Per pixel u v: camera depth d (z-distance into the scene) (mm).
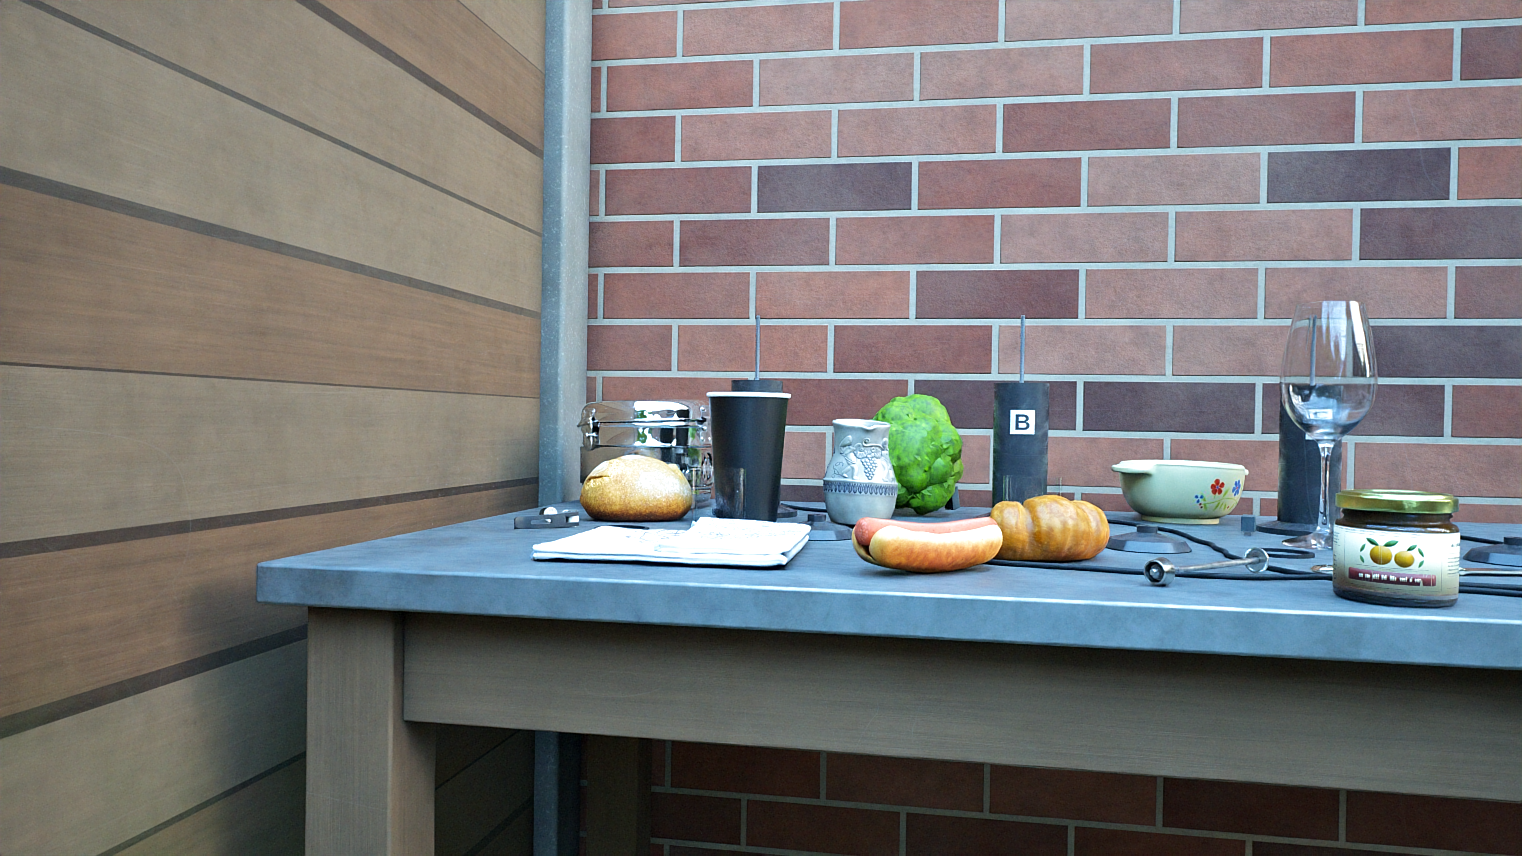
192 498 785
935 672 715
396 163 1060
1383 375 1343
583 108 1492
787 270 1479
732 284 1493
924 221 1445
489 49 1264
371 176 1015
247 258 840
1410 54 1335
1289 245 1362
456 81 1183
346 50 970
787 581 716
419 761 812
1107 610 656
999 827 1433
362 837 775
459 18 1187
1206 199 1380
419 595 738
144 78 731
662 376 1512
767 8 1481
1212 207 1378
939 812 1447
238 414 833
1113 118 1399
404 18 1070
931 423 1224
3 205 625
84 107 681
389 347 1054
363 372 1008
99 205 695
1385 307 1342
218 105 804
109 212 703
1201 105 1380
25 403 642
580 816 1540
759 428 1086
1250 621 641
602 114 1525
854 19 1459
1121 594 685
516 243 1352
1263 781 678
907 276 1449
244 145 834
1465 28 1323
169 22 753
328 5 941
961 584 716
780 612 693
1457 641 621
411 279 1094
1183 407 1387
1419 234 1335
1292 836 1367
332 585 750
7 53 626
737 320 1492
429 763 828
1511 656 616
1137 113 1394
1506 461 1319
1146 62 1392
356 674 775
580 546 799
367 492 1019
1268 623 640
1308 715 673
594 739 1393
